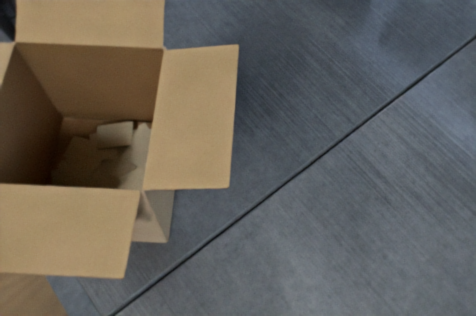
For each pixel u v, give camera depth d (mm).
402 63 1309
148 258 1083
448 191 1147
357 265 1073
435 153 1191
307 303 1038
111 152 1169
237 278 1062
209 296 1046
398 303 1037
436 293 1045
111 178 1139
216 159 832
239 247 1092
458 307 1032
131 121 1187
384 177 1164
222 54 930
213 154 837
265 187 1155
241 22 1374
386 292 1047
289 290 1050
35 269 753
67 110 1198
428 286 1052
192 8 1398
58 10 965
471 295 1043
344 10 1391
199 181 820
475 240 1095
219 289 1052
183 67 934
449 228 1108
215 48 940
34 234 785
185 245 1095
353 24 1368
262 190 1152
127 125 1184
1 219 799
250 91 1273
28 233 785
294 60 1315
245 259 1080
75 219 799
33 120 1068
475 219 1117
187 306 1037
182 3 1406
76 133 1211
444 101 1256
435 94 1265
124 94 1122
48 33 967
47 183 1152
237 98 1264
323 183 1158
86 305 1038
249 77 1292
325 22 1372
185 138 862
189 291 1051
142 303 1040
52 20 966
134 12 961
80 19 964
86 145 1181
